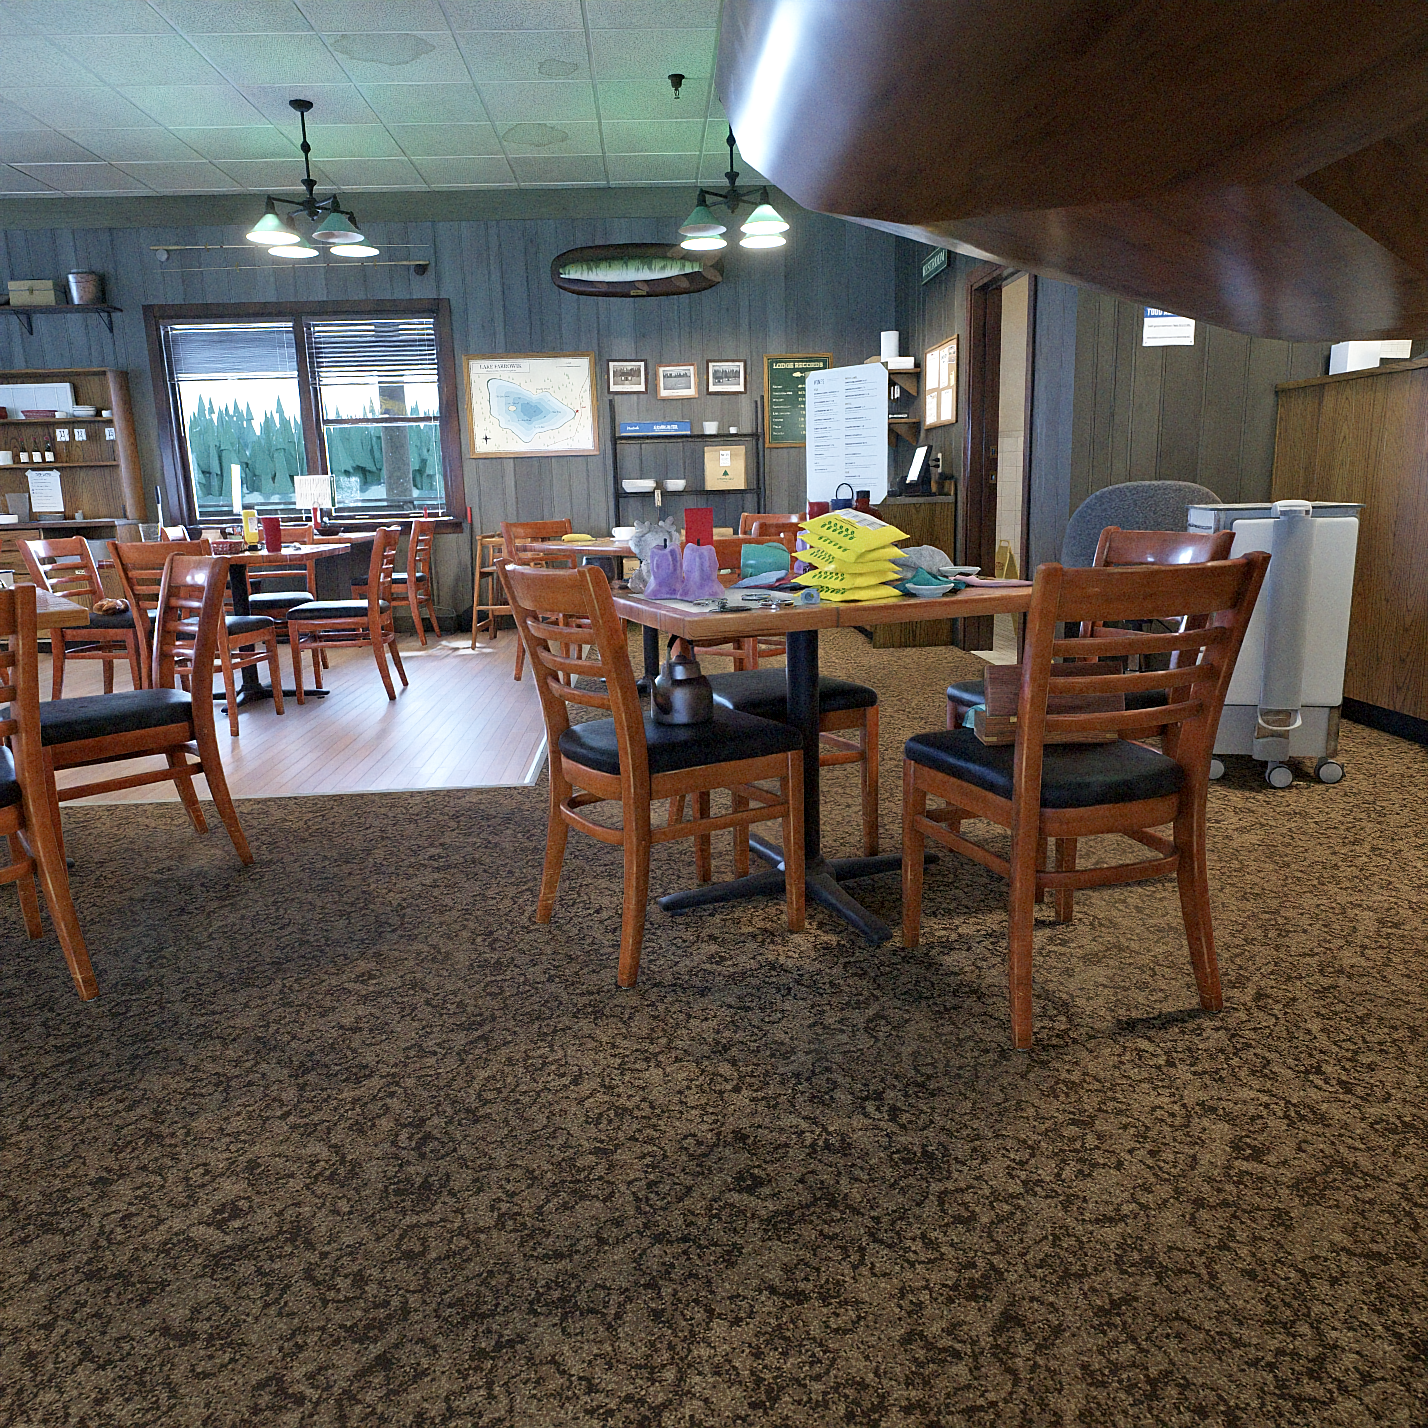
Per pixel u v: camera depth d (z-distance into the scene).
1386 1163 1.512
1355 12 0.109
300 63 5.111
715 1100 1.721
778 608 1.994
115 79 5.234
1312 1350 1.195
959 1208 1.447
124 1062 1.896
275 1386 1.190
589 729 2.295
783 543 3.040
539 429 7.652
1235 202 0.184
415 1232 1.433
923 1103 1.694
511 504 7.760
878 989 2.082
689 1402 1.152
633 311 7.530
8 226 7.191
